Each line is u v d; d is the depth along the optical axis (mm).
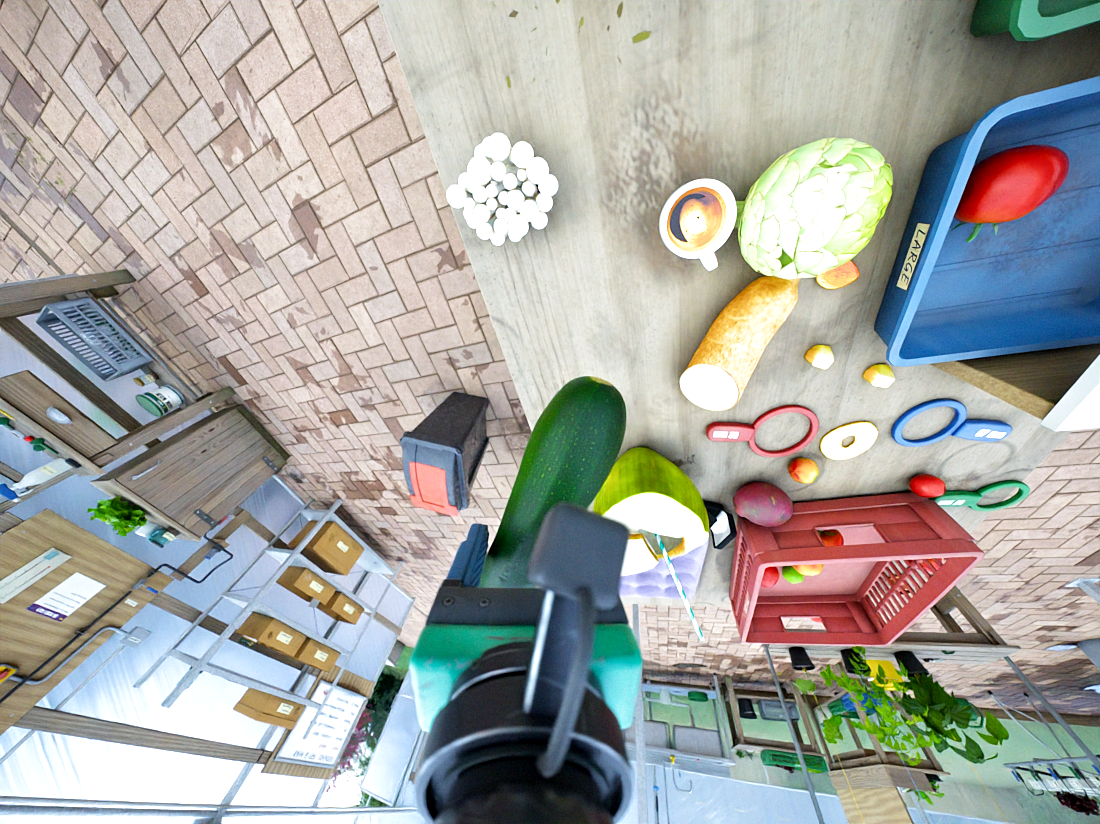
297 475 2434
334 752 2434
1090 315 243
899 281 267
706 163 263
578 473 146
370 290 1275
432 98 269
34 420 1128
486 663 80
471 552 154
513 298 382
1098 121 189
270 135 960
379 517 2568
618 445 152
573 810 52
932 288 279
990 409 339
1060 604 1688
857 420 387
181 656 1555
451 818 52
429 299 1255
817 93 219
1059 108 175
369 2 723
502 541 169
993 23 164
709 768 3286
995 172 195
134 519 1422
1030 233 236
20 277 1644
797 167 196
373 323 1379
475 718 63
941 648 1452
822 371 358
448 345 1378
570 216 314
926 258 226
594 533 63
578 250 334
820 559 410
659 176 277
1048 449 353
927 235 230
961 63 191
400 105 860
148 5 782
